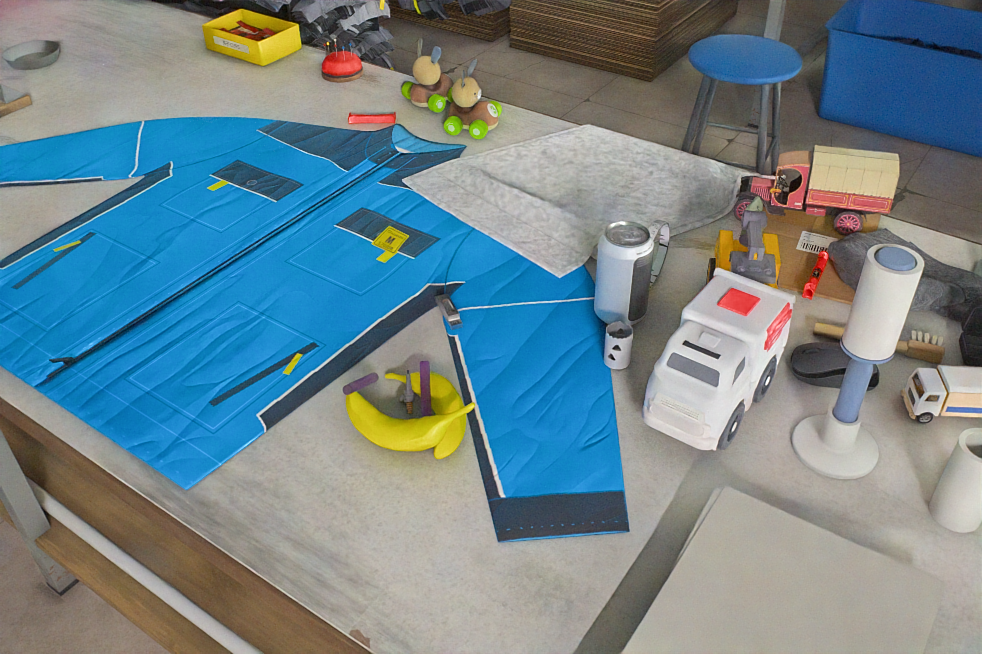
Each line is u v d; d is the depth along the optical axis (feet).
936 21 10.012
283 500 3.013
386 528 2.917
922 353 3.477
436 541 2.874
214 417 3.300
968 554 2.799
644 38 10.629
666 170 4.649
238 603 4.749
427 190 4.500
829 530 2.882
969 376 3.176
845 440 3.056
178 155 4.856
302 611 2.684
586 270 3.991
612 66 11.083
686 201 4.412
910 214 8.551
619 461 3.117
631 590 2.722
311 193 4.518
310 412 3.335
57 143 4.999
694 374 2.997
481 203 4.391
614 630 2.618
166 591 4.717
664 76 11.034
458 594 2.721
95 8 6.685
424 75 5.133
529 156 4.779
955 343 3.582
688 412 3.022
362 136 4.996
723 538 2.741
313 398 3.393
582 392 3.381
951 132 9.388
